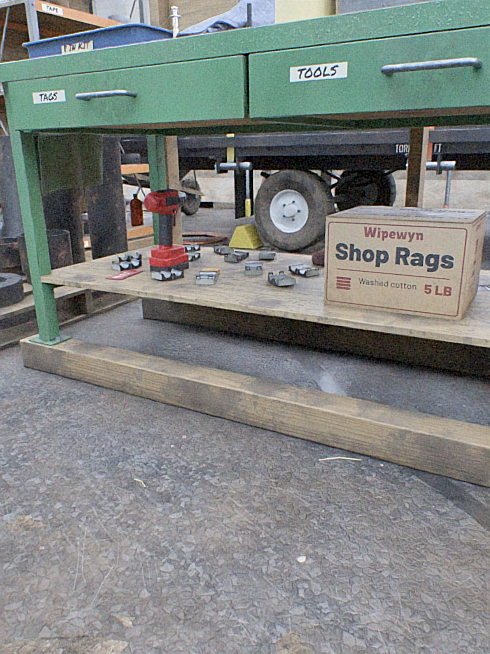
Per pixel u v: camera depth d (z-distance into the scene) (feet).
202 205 21.411
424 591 2.669
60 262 7.267
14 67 4.385
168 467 3.757
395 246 3.687
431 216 3.737
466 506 3.285
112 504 3.374
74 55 4.048
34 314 7.390
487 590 2.667
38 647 2.390
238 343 6.131
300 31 3.173
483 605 2.581
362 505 3.318
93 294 8.369
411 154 5.236
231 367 5.459
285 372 5.311
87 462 3.837
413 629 2.460
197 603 2.625
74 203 8.266
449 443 3.499
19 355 5.899
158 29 4.052
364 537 3.046
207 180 20.735
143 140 11.963
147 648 2.392
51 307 5.336
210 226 15.555
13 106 4.502
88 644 2.400
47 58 4.186
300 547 2.979
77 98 3.959
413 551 2.933
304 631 2.461
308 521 3.185
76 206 8.317
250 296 4.320
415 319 3.665
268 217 11.494
